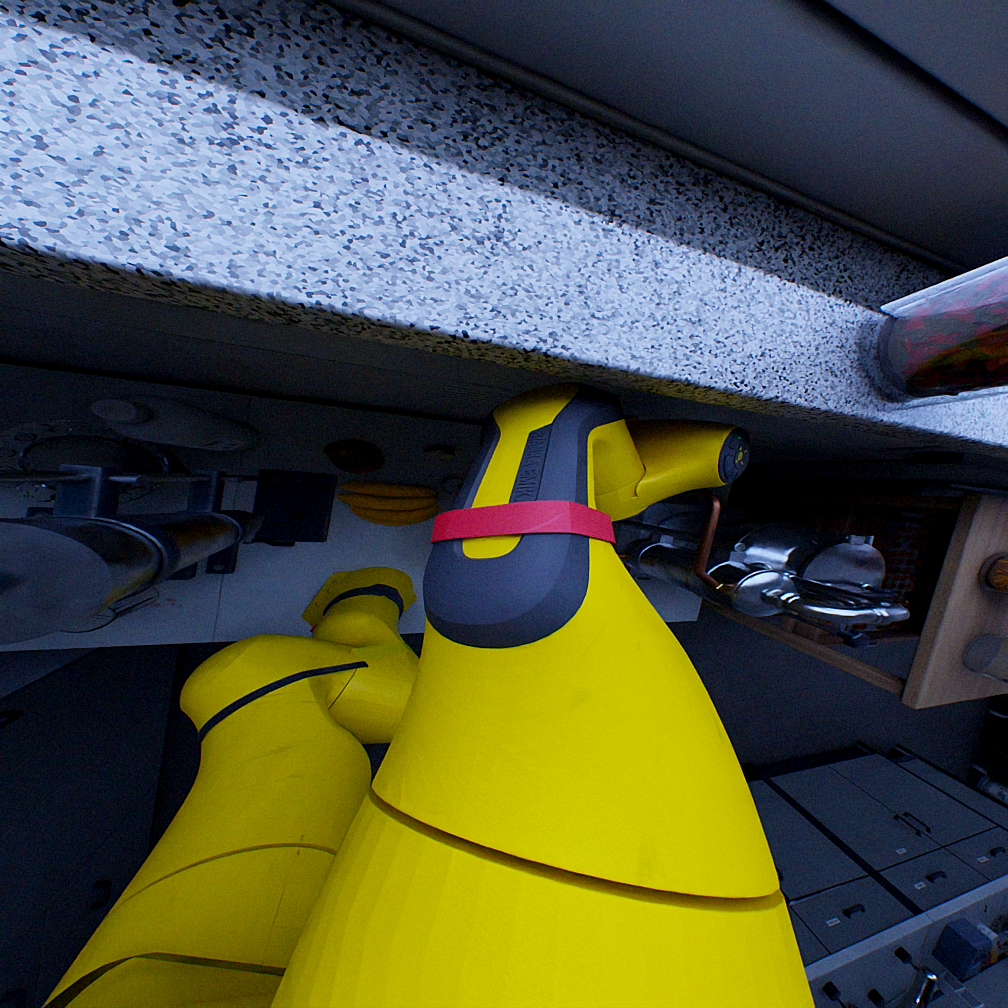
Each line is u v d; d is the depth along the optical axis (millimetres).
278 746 227
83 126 102
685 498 850
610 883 63
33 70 97
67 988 115
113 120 103
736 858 68
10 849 789
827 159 153
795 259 180
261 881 153
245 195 114
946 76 123
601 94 135
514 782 73
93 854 1046
